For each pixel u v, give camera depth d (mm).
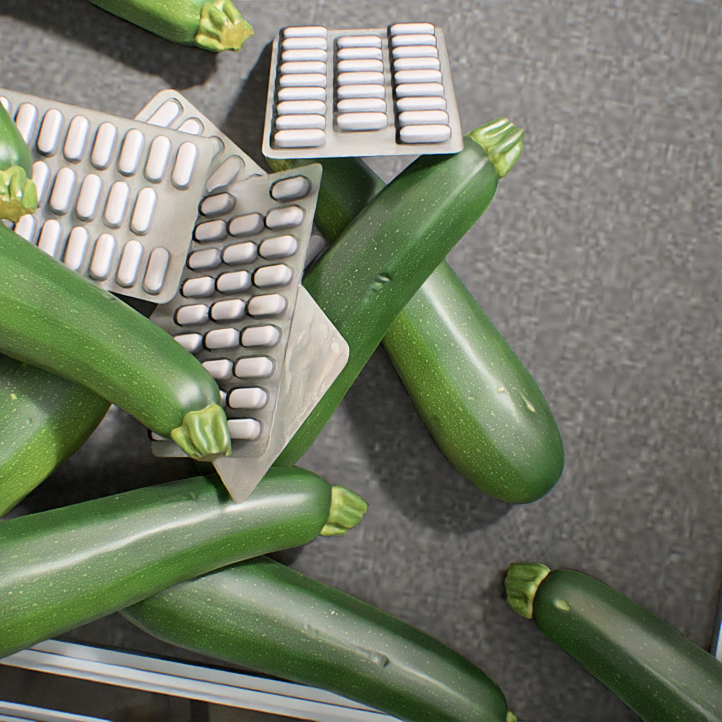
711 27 577
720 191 574
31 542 467
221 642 522
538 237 573
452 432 527
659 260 573
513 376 528
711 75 576
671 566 568
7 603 456
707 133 575
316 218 546
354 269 492
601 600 533
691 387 571
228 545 498
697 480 570
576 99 575
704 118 575
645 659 521
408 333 528
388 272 490
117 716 716
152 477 568
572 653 535
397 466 569
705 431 570
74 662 556
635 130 575
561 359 571
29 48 575
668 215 574
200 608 516
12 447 513
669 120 575
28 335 493
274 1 576
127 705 716
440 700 522
